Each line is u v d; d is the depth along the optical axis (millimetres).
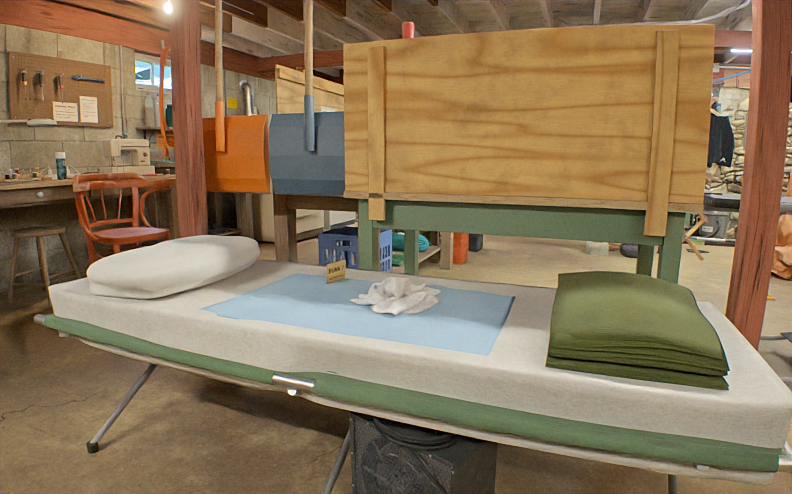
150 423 1462
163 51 1896
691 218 4514
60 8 3034
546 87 1364
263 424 1493
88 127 3390
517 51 1375
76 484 1133
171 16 1827
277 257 2428
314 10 4003
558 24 4448
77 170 3338
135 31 3687
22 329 2220
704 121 1230
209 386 1738
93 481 1154
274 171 1973
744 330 1298
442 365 845
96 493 1109
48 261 3169
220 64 1953
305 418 1537
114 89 3572
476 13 4197
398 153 1563
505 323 1085
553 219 1453
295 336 958
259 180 2014
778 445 670
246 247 1479
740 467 664
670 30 1207
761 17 1147
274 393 1701
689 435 727
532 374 791
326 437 1430
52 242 3190
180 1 1799
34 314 2458
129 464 1243
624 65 1279
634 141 1306
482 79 1425
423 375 872
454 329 1040
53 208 3179
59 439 1326
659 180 1286
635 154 1311
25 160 2946
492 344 956
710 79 1206
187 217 1970
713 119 3880
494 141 1445
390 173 1585
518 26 4573
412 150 1544
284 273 1549
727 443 698
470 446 908
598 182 1360
